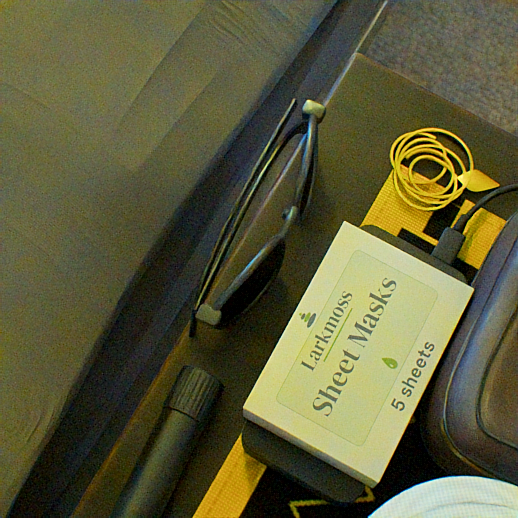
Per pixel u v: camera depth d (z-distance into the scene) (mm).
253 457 597
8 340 636
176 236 745
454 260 638
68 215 659
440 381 576
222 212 964
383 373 577
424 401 595
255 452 585
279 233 603
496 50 1376
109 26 684
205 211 755
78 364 657
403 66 1366
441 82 1361
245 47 719
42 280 650
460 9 1393
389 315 587
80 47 675
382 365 579
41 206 653
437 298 591
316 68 1014
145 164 685
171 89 696
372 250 598
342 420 569
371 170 655
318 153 658
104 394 716
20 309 641
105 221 671
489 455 545
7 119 652
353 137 662
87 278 665
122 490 577
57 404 643
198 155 703
